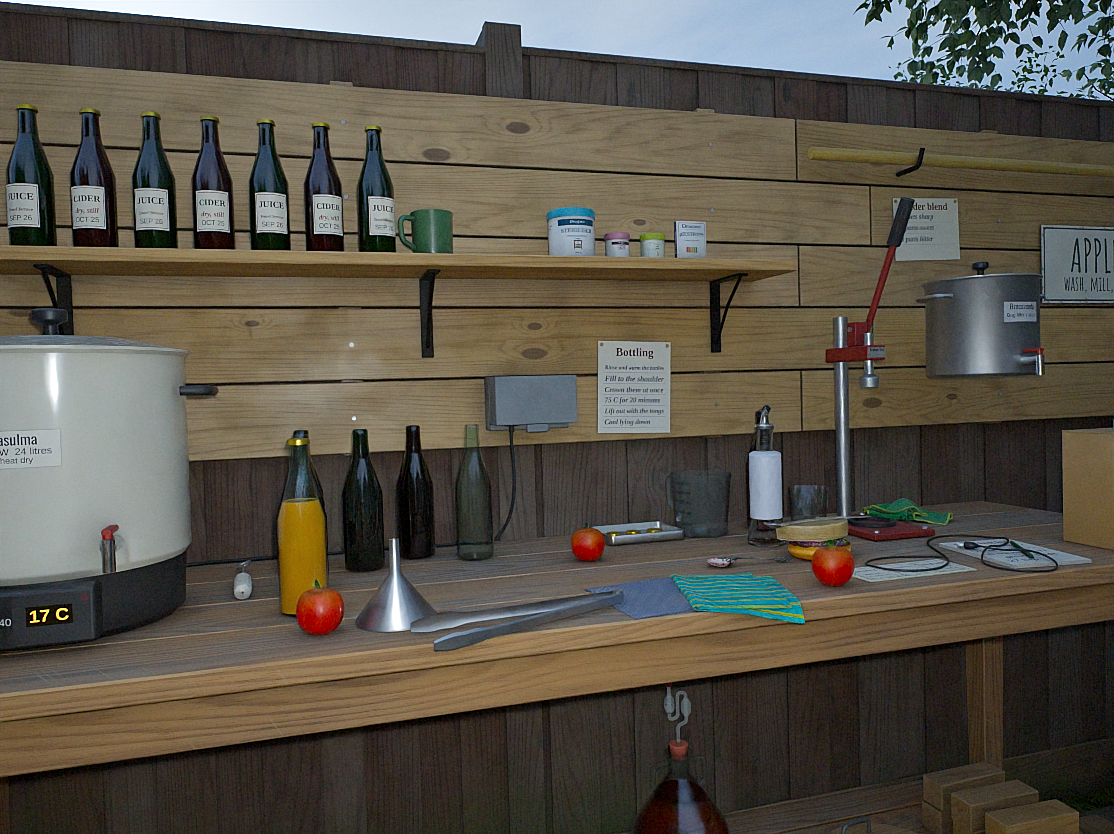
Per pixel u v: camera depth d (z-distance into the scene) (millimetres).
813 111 1971
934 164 1936
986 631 1303
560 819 1823
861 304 1960
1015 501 2167
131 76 1505
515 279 1718
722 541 1597
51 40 1512
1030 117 2165
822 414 1936
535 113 1724
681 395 1831
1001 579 1245
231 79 1554
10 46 1494
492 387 1629
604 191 1770
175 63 1572
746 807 1956
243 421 1571
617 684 1126
